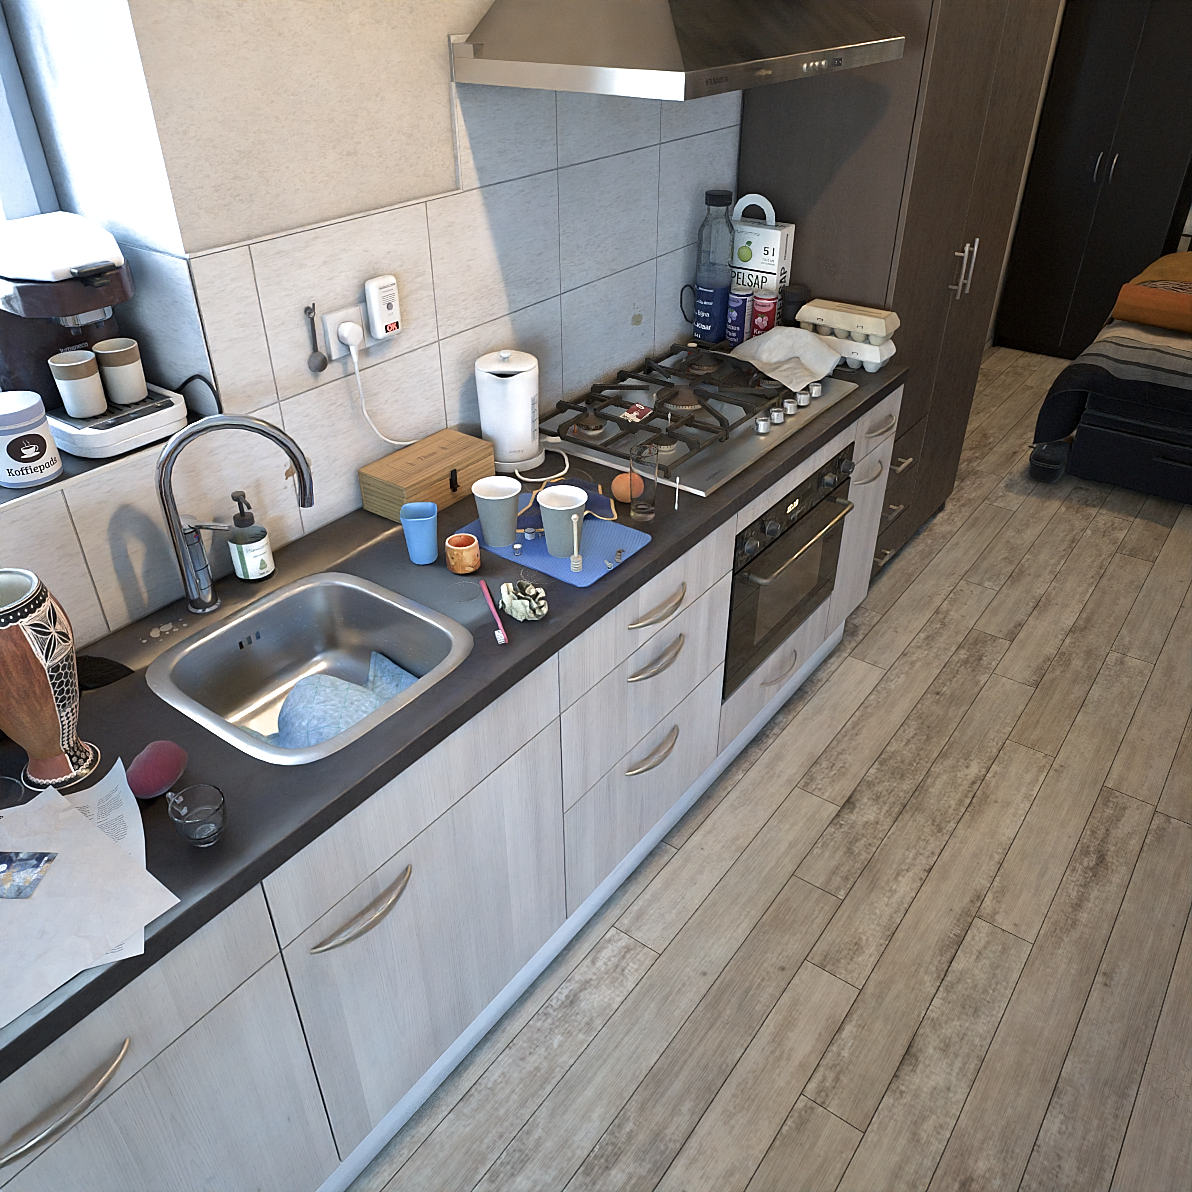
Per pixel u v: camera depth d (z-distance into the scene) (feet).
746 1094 6.216
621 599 5.687
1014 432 14.728
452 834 5.082
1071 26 15.023
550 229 7.058
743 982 6.891
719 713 7.613
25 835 4.035
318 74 5.192
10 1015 3.353
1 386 5.137
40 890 3.795
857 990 6.833
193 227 4.909
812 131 8.303
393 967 5.042
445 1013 5.645
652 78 5.143
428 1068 5.696
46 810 4.150
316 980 4.548
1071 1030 6.572
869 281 8.586
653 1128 6.039
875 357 8.311
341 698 5.214
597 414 7.302
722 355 8.317
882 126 7.952
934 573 11.405
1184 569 11.448
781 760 8.781
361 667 5.843
